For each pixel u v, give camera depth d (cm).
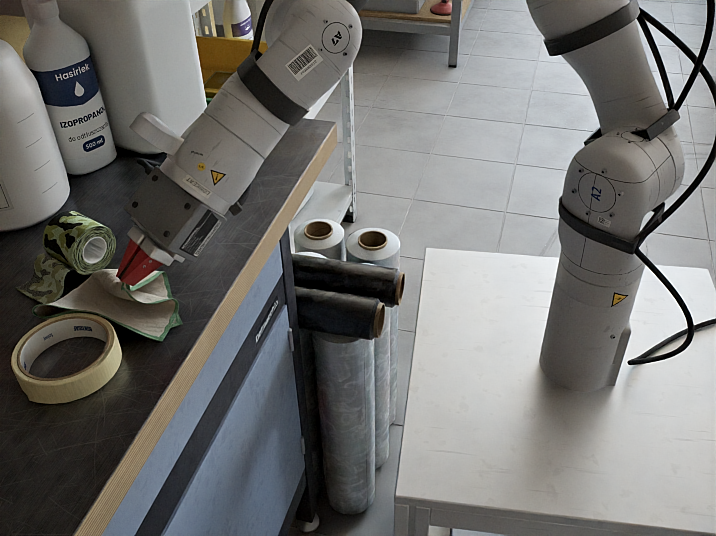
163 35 89.7
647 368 91.0
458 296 102.4
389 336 134.3
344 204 215.0
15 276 77.2
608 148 69.4
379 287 116.9
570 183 74.0
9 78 75.5
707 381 89.1
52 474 57.6
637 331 96.2
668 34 69.7
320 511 148.6
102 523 57.0
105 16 84.7
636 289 79.7
